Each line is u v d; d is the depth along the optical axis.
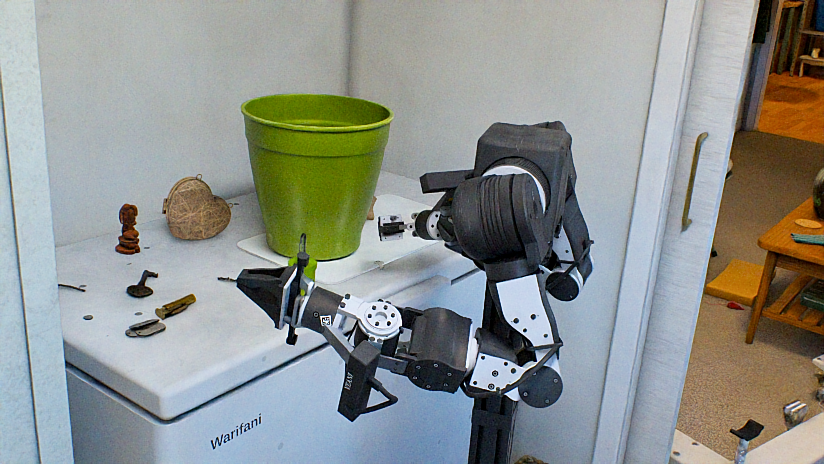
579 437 2.256
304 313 1.127
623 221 2.029
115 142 1.886
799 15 9.632
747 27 1.796
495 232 1.072
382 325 1.109
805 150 6.423
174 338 1.419
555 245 1.423
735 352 3.352
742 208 5.031
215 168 2.132
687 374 3.167
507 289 1.100
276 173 1.643
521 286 1.099
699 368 3.215
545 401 1.120
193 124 2.042
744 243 4.488
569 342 2.203
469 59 2.177
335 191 1.654
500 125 1.256
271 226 1.726
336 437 1.654
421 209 2.070
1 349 1.154
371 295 1.625
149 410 1.305
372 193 1.742
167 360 1.352
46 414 1.231
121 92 1.865
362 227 1.780
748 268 4.073
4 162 1.089
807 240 3.275
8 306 1.146
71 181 1.826
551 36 2.025
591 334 2.158
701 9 1.826
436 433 1.964
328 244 1.719
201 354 1.376
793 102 8.121
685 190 1.964
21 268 1.140
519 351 1.181
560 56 2.024
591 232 2.088
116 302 1.525
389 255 1.794
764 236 3.321
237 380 1.385
